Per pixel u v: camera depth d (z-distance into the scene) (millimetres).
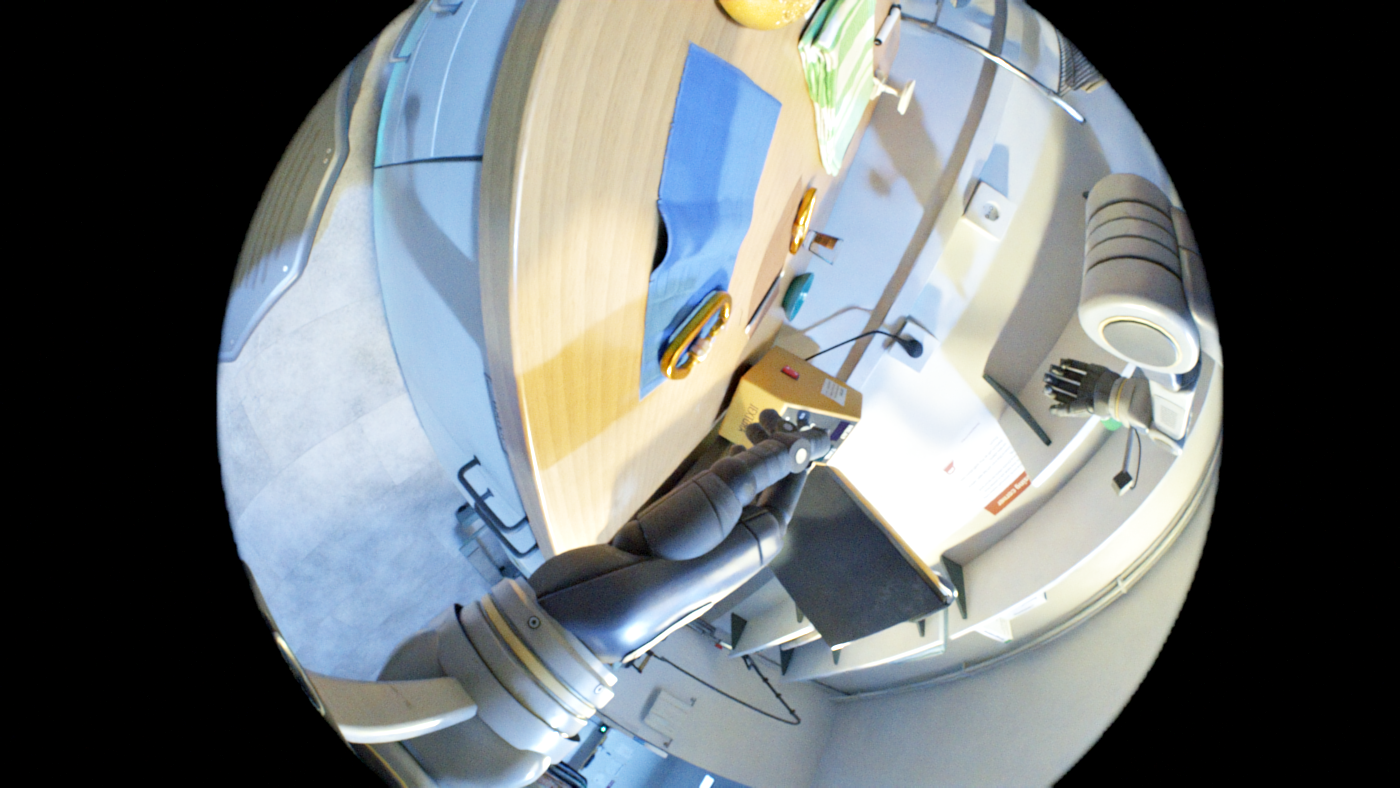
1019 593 470
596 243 115
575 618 73
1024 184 322
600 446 215
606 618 76
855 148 421
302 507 303
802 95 173
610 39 54
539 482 164
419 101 110
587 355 151
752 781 1091
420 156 137
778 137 188
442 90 97
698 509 104
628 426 243
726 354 397
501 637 60
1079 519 398
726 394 535
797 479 147
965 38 183
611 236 120
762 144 174
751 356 559
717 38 82
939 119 346
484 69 79
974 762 454
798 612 954
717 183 161
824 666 1064
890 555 483
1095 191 61
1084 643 427
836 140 272
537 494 171
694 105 104
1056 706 336
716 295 239
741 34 88
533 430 139
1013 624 724
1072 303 361
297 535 273
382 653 586
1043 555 461
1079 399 261
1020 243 381
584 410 174
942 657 983
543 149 69
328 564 383
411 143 138
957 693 888
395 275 274
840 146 286
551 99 58
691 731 1330
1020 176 318
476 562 966
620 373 191
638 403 235
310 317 265
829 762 1171
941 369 574
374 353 466
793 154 229
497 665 52
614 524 338
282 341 202
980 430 577
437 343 251
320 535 363
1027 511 576
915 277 503
